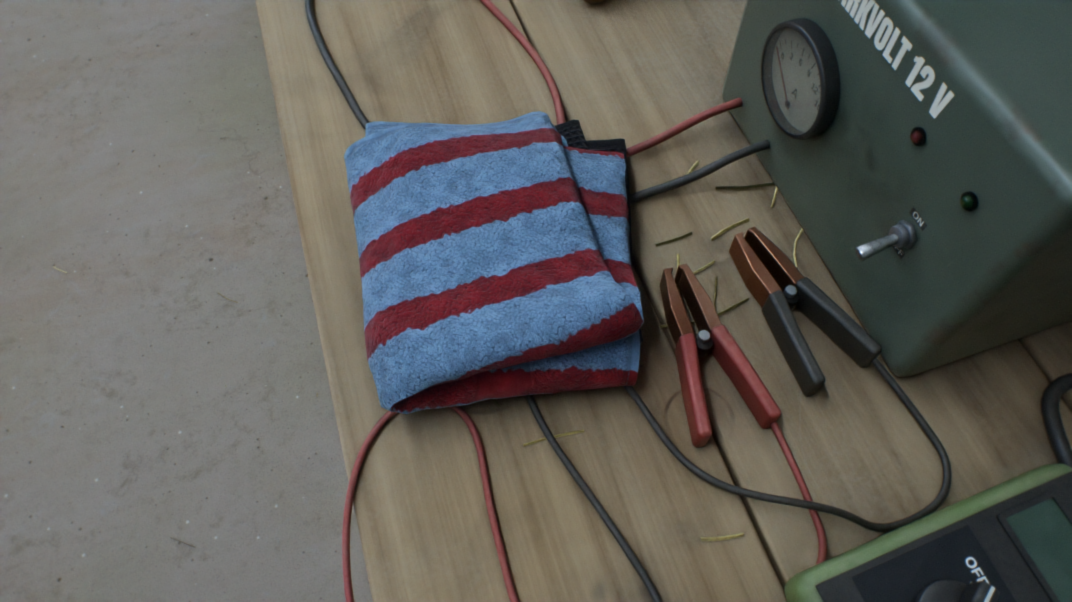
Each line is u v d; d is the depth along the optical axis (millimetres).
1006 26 307
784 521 370
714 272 445
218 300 1426
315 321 1402
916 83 323
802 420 397
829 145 401
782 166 457
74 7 1865
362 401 403
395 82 528
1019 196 286
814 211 436
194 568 1172
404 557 361
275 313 1411
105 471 1253
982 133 295
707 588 354
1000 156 290
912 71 323
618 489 378
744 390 394
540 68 529
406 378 364
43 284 1444
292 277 1453
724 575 357
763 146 463
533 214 402
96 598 1150
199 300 1426
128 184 1573
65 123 1663
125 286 1442
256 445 1277
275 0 574
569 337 362
